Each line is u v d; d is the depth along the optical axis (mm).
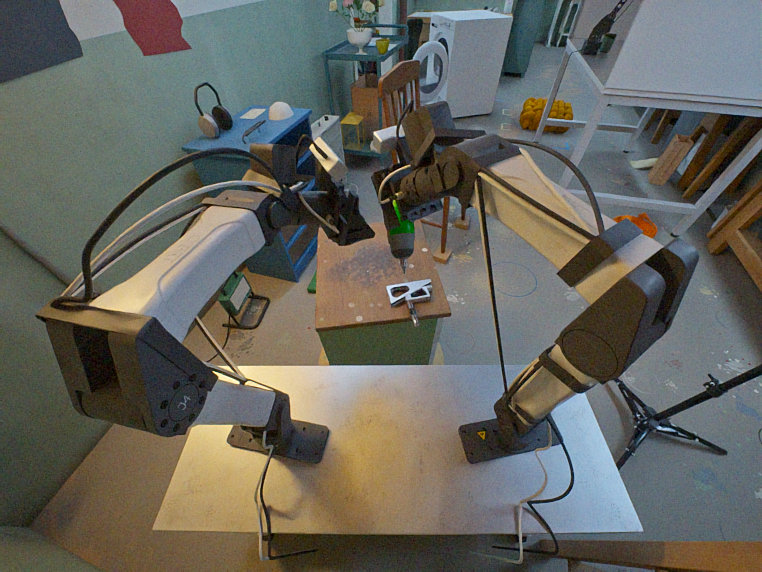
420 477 547
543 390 405
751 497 1008
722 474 1056
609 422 1186
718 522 966
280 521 507
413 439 590
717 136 2104
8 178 787
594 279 265
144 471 1102
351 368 692
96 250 1030
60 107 857
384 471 554
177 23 1120
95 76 920
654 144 2829
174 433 270
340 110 2570
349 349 861
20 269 849
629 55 1335
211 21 1253
